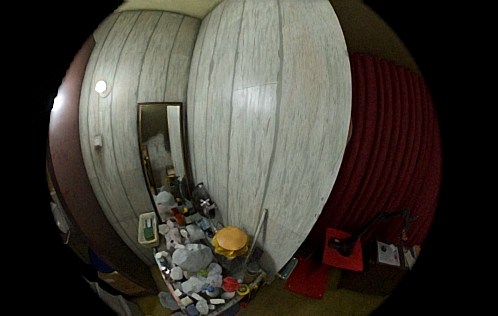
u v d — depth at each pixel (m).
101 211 0.360
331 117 0.198
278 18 0.177
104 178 0.409
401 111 0.307
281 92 0.268
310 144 0.247
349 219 0.896
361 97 0.608
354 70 0.579
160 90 0.579
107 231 0.336
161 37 0.372
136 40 0.252
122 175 0.525
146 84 0.488
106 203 0.420
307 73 0.205
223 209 0.608
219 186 0.584
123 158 0.515
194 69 0.607
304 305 0.450
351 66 0.562
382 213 0.373
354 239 0.502
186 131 0.818
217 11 0.335
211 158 0.589
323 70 0.175
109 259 0.187
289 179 0.304
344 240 0.578
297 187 0.289
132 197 0.602
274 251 0.387
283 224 0.339
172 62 0.544
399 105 0.295
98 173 0.365
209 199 0.680
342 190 0.932
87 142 0.263
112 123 0.397
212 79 0.473
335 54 0.137
